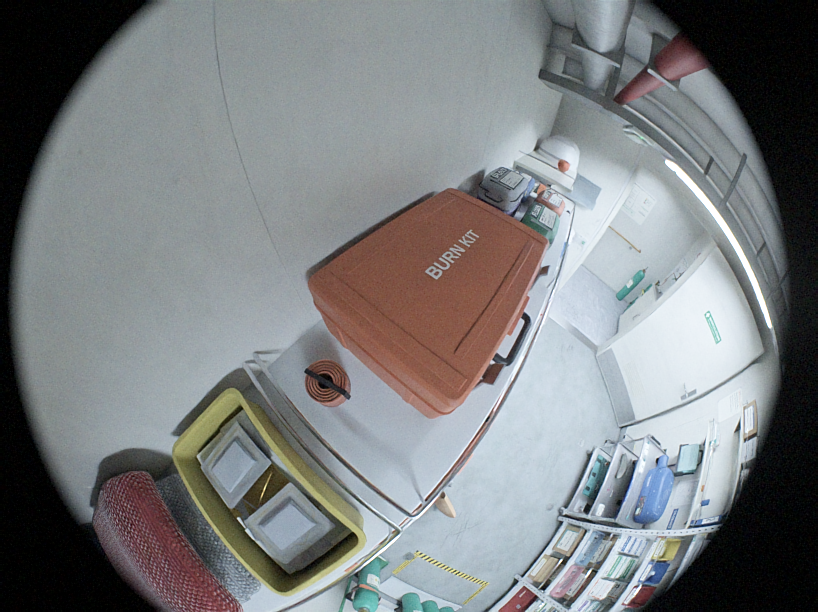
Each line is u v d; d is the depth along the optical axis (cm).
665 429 83.1
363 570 79.6
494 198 53.2
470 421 31.8
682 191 57.4
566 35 25.6
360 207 32.4
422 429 31.1
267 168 17.6
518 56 31.3
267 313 29.1
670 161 30.8
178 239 13.6
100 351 8.0
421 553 103.7
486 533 111.8
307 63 12.1
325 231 29.8
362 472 26.9
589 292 264.7
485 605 57.7
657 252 177.0
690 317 78.1
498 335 25.2
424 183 41.5
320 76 14.1
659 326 115.4
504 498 130.3
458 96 30.4
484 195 54.7
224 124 11.2
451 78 25.8
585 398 177.9
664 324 109.3
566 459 143.6
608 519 56.8
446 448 29.4
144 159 6.9
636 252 208.5
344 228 32.5
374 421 31.6
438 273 30.2
